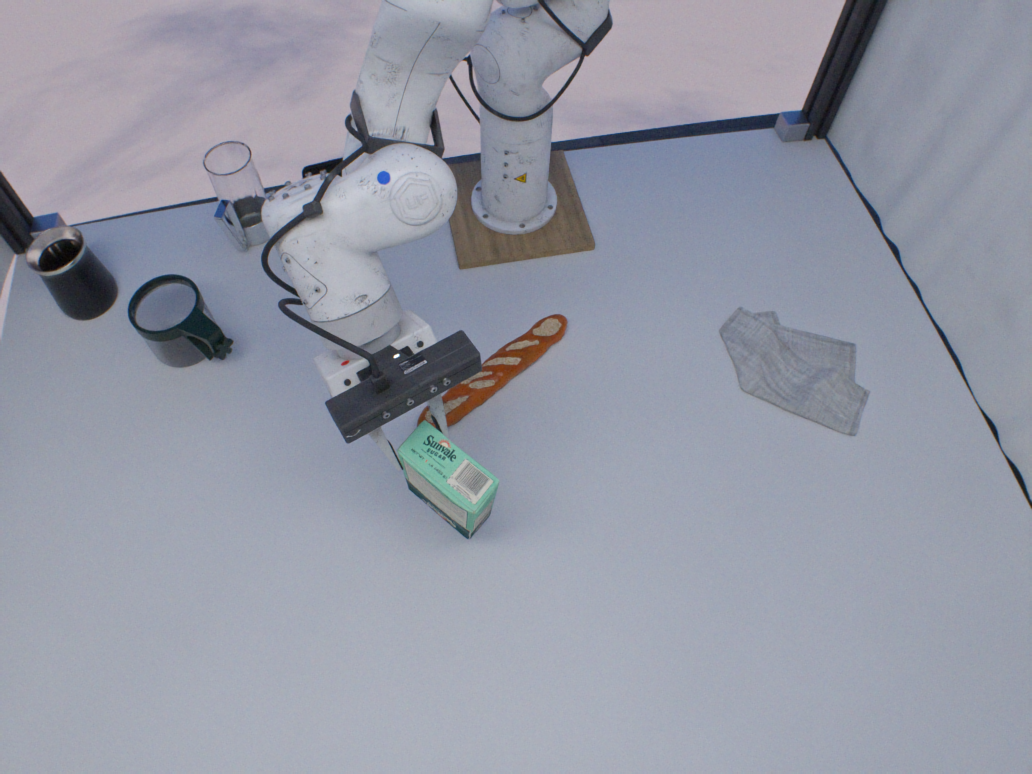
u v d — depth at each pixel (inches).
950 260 38.14
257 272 40.82
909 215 40.89
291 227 21.78
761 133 47.28
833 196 44.65
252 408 36.61
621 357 38.50
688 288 40.81
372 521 33.87
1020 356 34.13
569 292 40.50
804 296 40.75
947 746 29.29
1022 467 35.41
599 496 34.70
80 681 29.93
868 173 43.74
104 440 35.55
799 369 38.26
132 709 29.48
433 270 41.07
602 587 32.58
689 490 34.92
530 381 37.68
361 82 24.55
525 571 32.88
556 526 33.94
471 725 29.65
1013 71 31.32
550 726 29.69
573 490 34.82
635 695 30.34
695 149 46.33
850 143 45.08
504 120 35.44
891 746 29.33
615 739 29.47
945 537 33.91
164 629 31.17
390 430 36.17
